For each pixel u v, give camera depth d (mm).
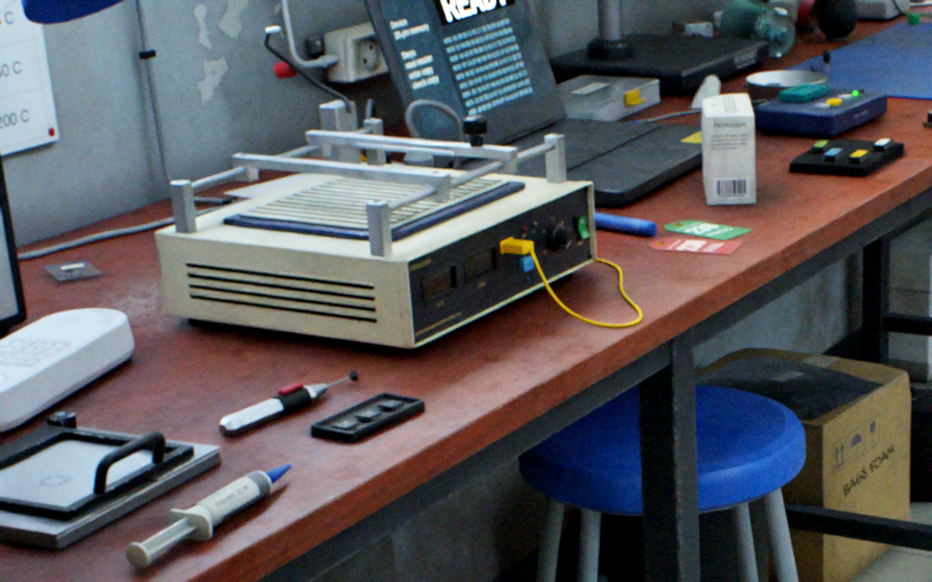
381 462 1433
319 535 1363
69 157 2064
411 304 1632
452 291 1680
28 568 1275
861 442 3100
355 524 1456
